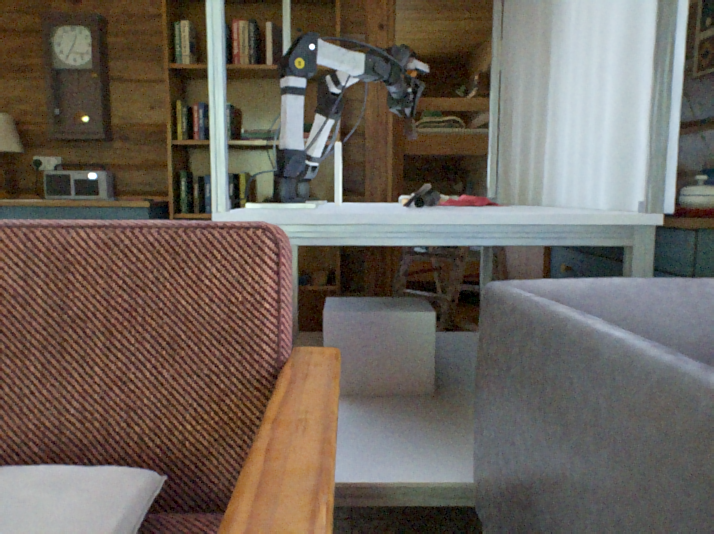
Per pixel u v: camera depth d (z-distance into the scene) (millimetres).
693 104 2242
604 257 1993
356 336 1955
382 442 1602
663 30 1271
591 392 675
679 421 525
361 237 1321
